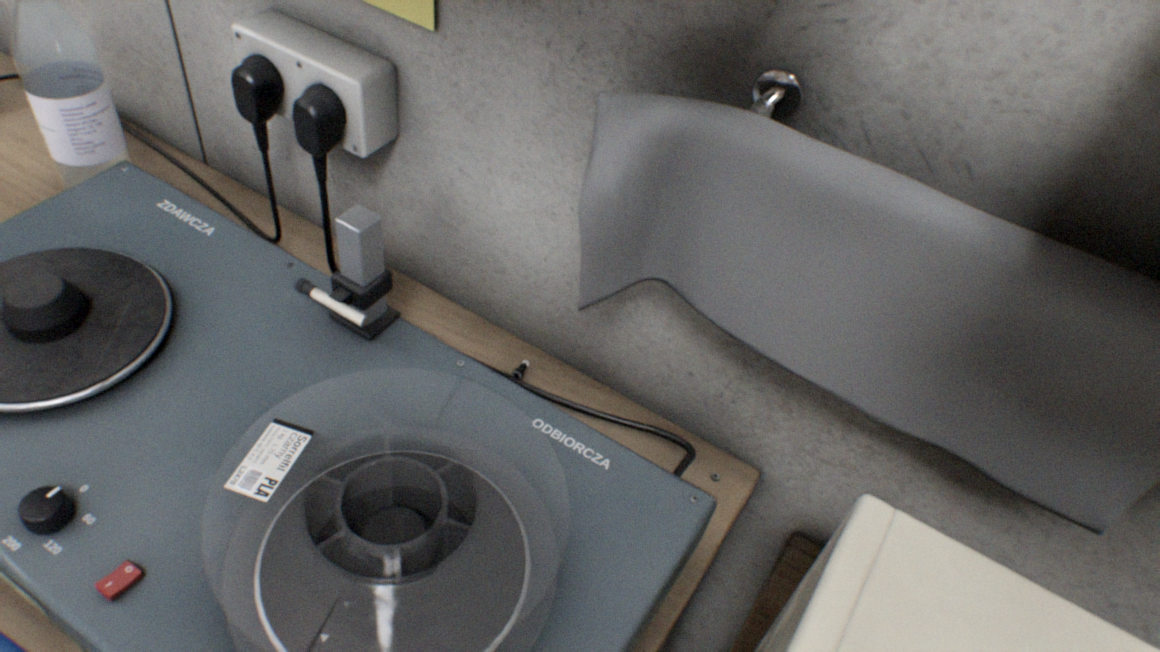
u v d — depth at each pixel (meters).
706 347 0.645
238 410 0.600
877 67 0.451
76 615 0.489
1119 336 0.385
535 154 0.626
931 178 0.471
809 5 0.452
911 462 0.600
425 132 0.678
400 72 0.653
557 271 0.688
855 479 0.640
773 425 0.655
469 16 0.584
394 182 0.737
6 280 0.641
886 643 0.361
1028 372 0.423
